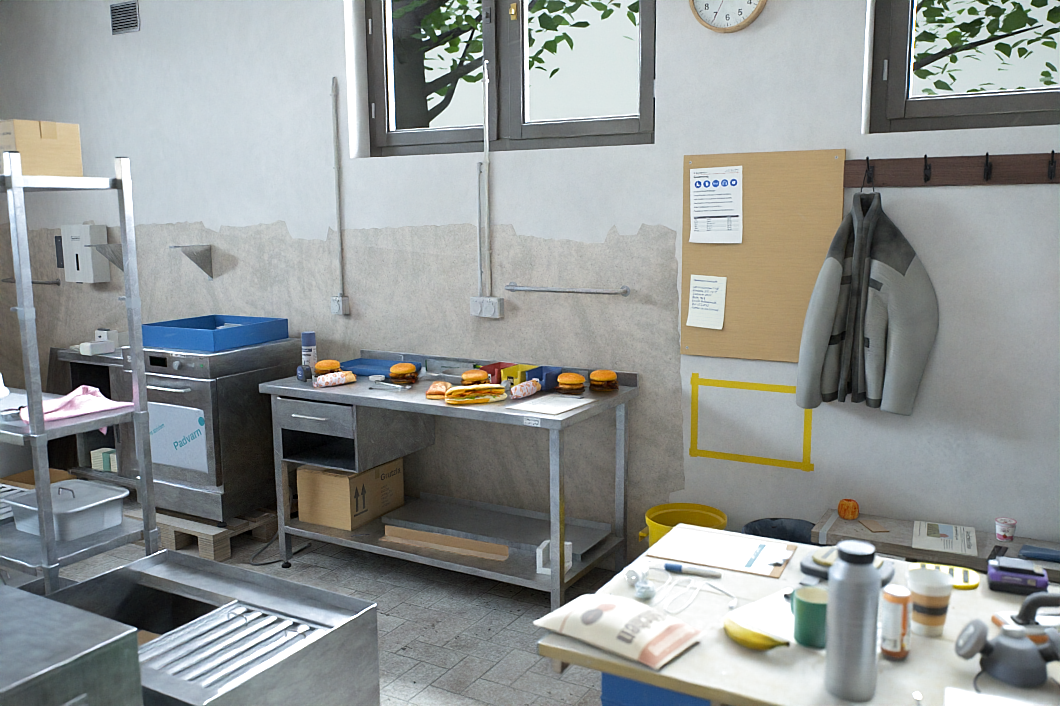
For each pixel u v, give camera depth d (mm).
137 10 5090
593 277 3924
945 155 3185
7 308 6118
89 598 2766
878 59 3387
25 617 2038
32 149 2658
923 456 3358
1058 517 3165
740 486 3726
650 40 3792
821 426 3529
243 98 4795
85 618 2030
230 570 2858
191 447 4228
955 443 3298
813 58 3357
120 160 2832
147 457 2989
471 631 3504
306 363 4190
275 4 4598
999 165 3091
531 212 4033
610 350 3932
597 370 3820
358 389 3863
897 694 1618
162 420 4305
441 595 3835
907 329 3197
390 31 4484
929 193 3227
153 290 5357
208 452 4175
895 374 3208
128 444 4903
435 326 4377
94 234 5417
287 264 4799
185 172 5089
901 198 3274
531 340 4121
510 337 4175
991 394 3217
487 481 4351
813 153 3386
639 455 3932
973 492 3290
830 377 3359
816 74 3360
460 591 3874
